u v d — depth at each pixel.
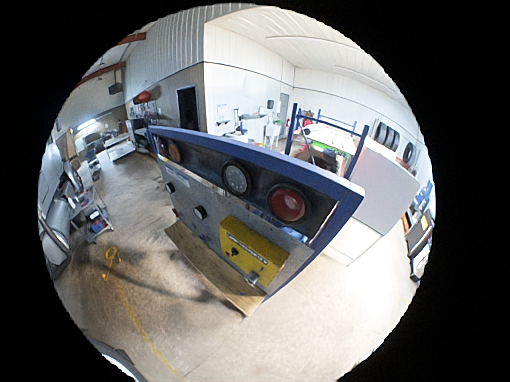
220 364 0.852
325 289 1.429
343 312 1.148
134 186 3.099
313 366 0.714
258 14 0.837
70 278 1.101
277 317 1.246
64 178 2.381
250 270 0.588
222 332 1.132
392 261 1.487
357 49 0.768
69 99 2.352
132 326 1.003
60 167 1.602
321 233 0.328
